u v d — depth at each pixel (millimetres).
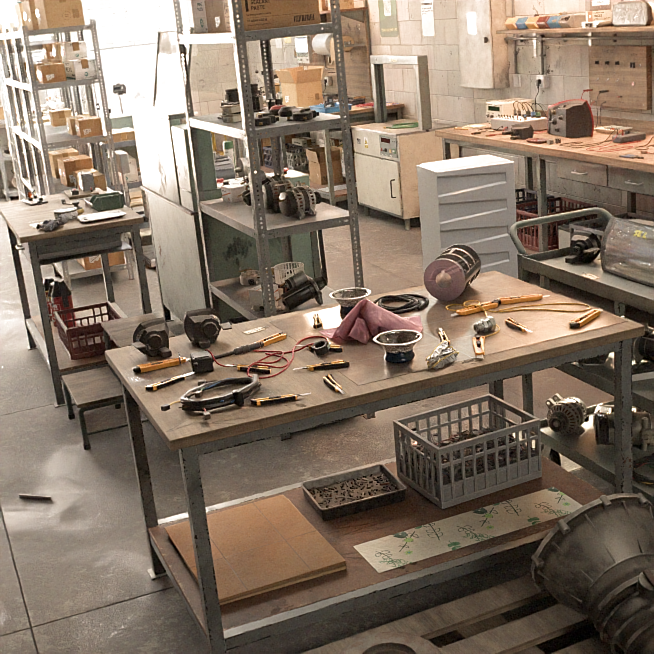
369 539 3229
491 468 3427
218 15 4355
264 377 2916
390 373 2863
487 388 4869
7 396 5383
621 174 5361
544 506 3323
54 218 5271
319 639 3063
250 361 3076
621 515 2624
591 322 3125
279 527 3308
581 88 6693
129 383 2987
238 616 2882
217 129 4479
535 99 7054
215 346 3246
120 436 4719
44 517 4000
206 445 2623
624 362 3084
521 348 2964
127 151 9447
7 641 3198
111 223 5023
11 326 6672
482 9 7336
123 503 4056
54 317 5842
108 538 3789
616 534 2590
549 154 5869
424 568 3036
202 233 5069
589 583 2592
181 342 3319
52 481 4314
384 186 8430
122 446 4605
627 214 6243
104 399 4577
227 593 2957
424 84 8027
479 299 3465
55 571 3591
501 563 3375
